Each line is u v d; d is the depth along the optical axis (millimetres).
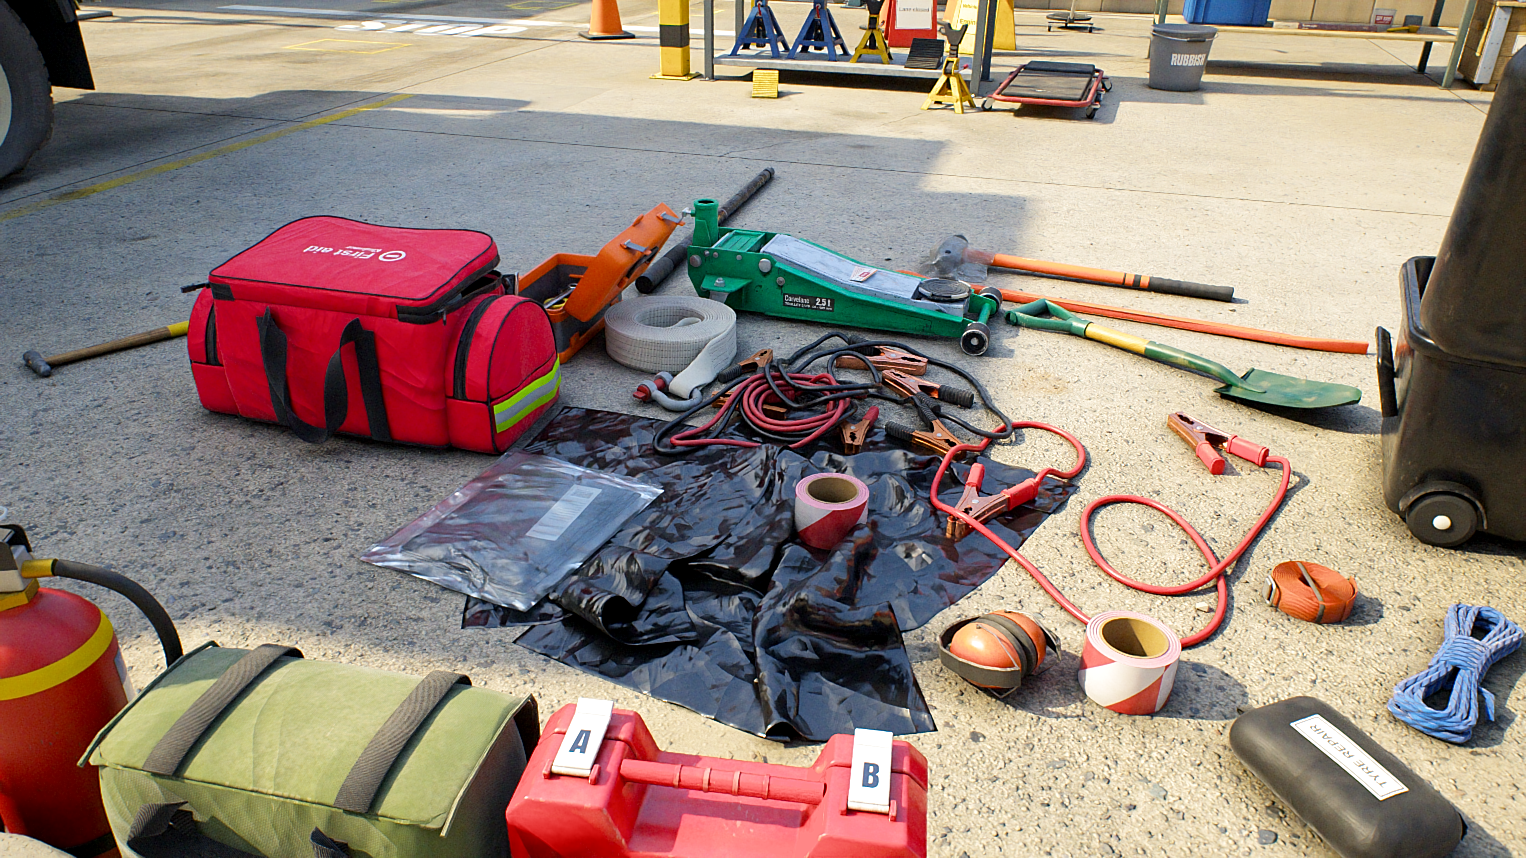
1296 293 2665
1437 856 1093
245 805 846
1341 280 2757
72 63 3582
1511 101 1251
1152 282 2641
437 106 4640
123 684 997
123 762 866
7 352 2234
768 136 4194
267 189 3399
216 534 1634
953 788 1197
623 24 7270
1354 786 1118
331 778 846
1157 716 1305
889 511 1712
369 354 1787
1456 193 3557
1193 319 2437
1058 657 1324
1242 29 5519
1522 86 1234
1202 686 1355
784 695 1303
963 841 1132
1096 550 1628
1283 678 1371
